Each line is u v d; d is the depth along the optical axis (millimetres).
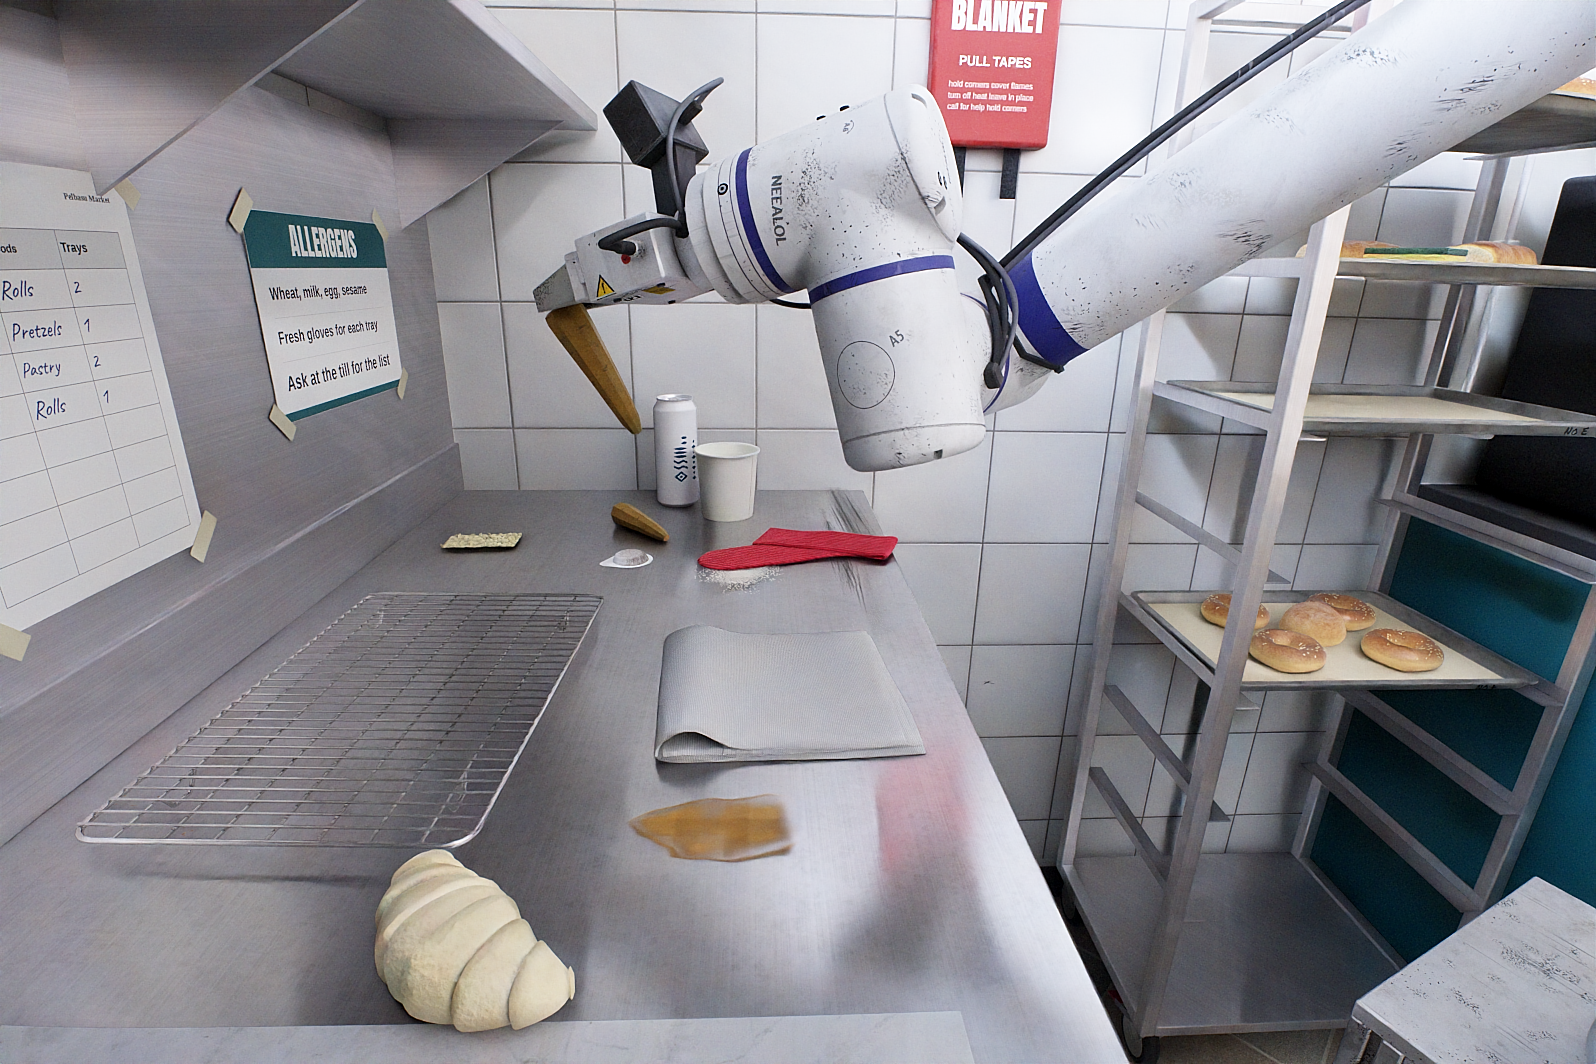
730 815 535
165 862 482
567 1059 364
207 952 419
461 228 1174
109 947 420
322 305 875
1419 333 1291
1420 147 430
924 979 413
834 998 401
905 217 477
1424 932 1356
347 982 404
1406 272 875
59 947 419
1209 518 1390
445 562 981
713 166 525
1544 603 1144
